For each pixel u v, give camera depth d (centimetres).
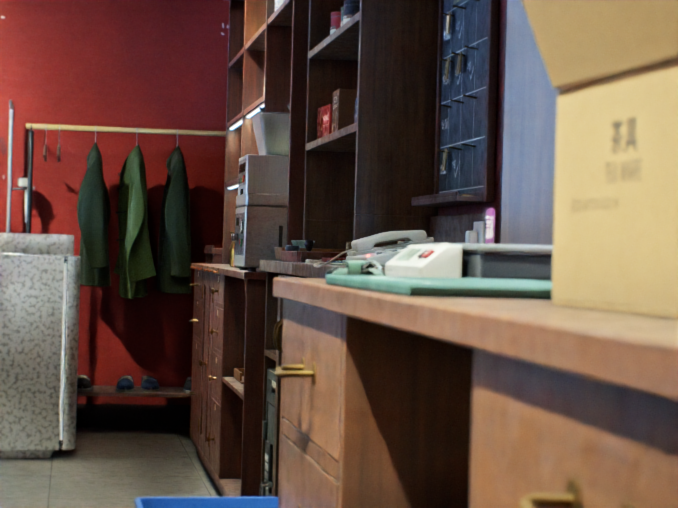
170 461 720.4
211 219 855.7
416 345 157.6
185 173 800.3
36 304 715.8
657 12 96.9
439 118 427.2
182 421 854.1
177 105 852.5
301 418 183.5
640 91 102.6
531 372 93.1
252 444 529.4
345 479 156.6
